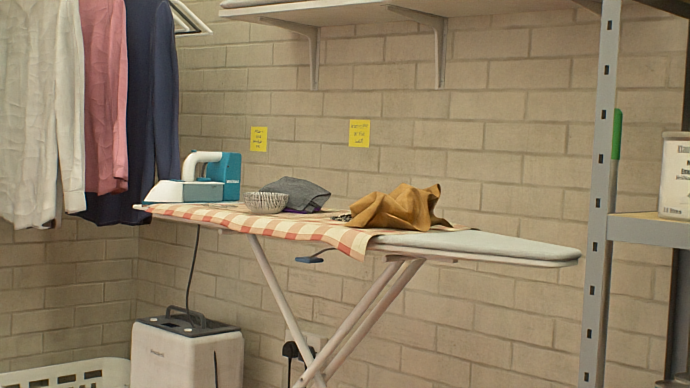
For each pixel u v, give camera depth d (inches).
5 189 101.14
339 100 98.65
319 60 100.77
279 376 105.56
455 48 87.79
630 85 75.32
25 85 98.99
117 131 94.13
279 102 105.38
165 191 88.36
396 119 93.02
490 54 84.98
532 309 81.93
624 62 75.68
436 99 89.42
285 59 104.64
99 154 97.23
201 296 115.78
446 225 72.39
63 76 90.64
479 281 85.94
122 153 93.98
